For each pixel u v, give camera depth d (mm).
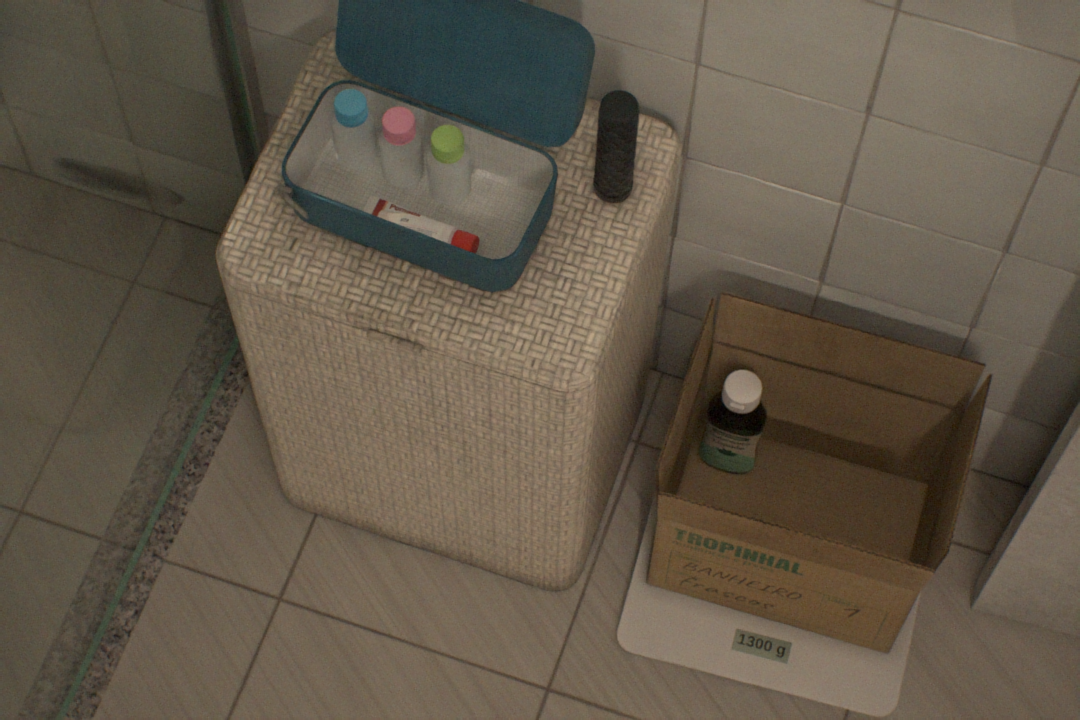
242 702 2204
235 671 2218
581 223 1840
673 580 2207
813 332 2068
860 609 2121
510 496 2048
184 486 2299
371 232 1791
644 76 1869
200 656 2225
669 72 1851
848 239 1995
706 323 2048
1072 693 2220
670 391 2367
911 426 2180
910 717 2207
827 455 2302
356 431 2033
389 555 2278
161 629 2237
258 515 2296
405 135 1780
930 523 2106
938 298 2034
